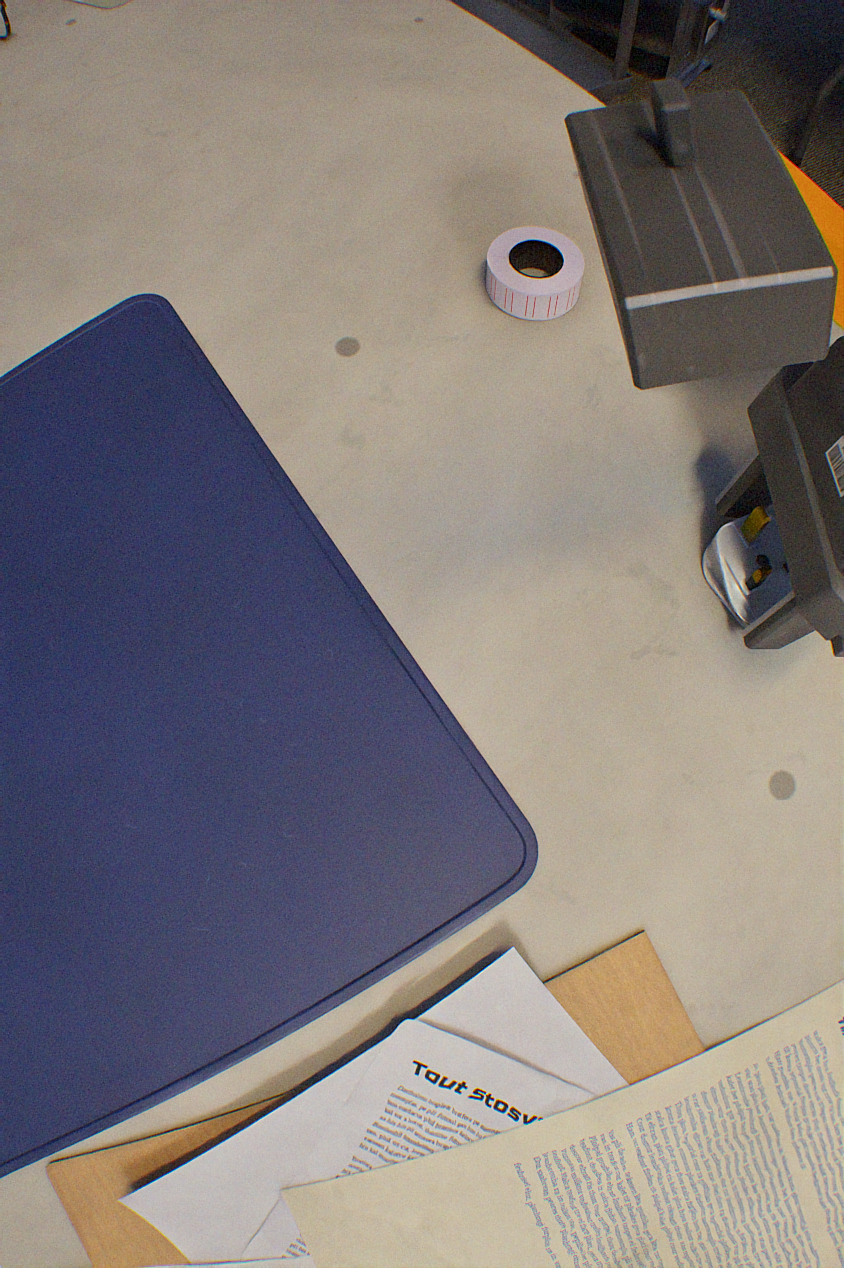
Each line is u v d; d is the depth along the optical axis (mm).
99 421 420
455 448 411
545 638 379
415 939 336
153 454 412
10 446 417
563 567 390
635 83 1565
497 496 402
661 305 153
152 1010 325
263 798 356
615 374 425
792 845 346
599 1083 311
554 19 1517
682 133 151
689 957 331
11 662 377
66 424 420
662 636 379
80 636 381
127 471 409
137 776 359
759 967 328
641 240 157
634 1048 316
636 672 373
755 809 352
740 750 361
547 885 344
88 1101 309
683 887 342
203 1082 316
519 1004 322
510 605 385
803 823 349
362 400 421
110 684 373
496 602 385
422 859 347
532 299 419
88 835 351
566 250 426
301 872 346
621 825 351
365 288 446
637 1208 288
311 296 445
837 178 1474
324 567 390
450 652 378
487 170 478
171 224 469
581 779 358
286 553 393
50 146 507
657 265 154
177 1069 316
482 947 336
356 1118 306
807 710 366
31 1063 314
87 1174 295
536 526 397
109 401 424
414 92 508
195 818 353
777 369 427
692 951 332
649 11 1343
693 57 1433
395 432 415
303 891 343
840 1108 302
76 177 491
